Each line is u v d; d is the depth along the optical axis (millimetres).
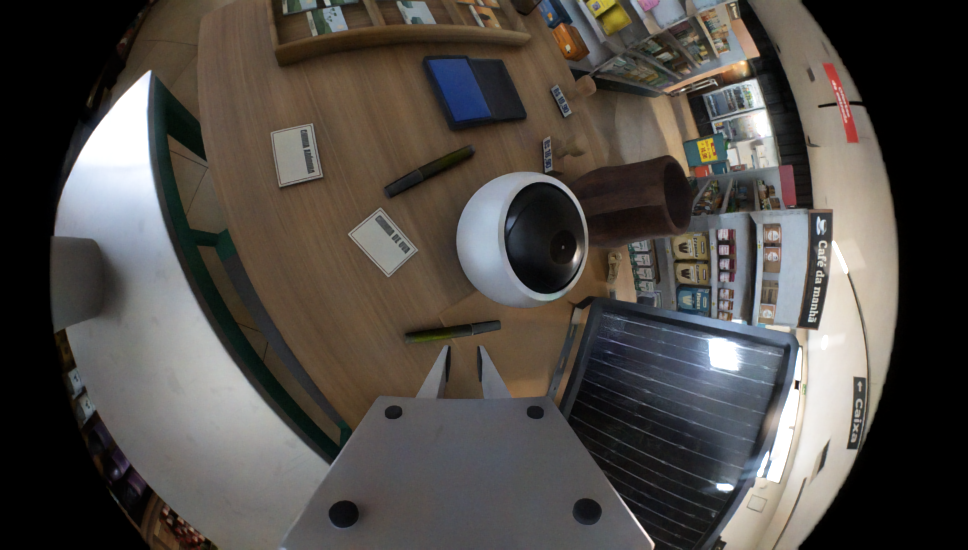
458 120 262
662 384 231
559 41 1173
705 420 178
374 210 238
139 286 102
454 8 233
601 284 433
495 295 213
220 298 180
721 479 132
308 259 210
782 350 131
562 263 190
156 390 105
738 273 1164
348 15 187
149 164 97
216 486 125
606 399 276
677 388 216
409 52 238
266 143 179
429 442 56
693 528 122
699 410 187
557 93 342
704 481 146
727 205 1448
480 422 66
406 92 243
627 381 264
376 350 246
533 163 338
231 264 535
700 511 129
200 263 164
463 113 265
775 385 126
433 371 138
